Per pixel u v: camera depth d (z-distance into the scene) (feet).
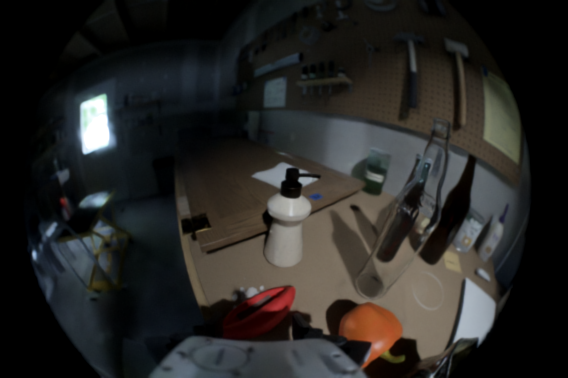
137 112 5.257
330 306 0.633
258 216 1.022
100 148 4.462
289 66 2.743
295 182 0.749
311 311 0.615
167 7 1.815
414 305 0.506
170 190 7.320
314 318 0.578
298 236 0.798
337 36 1.641
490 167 0.504
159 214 5.644
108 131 4.505
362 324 0.371
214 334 0.287
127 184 6.209
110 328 1.071
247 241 1.057
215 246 0.796
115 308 1.672
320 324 0.546
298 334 0.332
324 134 2.655
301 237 0.830
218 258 0.893
